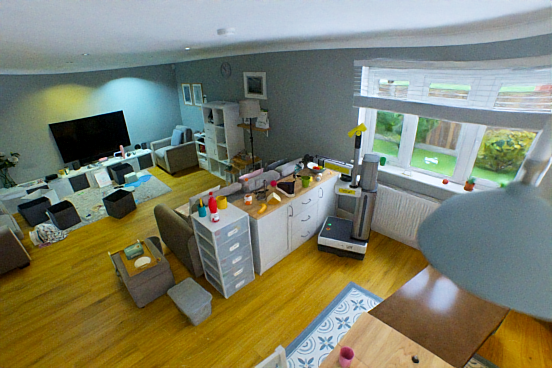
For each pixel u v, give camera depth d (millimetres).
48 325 2268
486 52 1966
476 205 522
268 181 3046
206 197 2571
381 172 3086
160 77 5755
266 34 2059
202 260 2620
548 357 1887
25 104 4210
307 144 3801
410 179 2797
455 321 1698
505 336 2006
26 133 4330
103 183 5043
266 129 4179
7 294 2631
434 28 1705
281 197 2775
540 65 1725
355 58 2800
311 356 1965
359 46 2706
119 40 1620
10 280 2811
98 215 4043
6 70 3943
